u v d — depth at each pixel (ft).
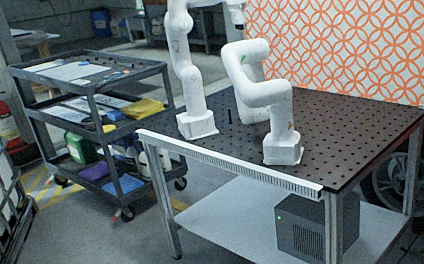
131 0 26.126
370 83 6.305
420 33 5.532
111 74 7.530
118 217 8.623
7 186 7.935
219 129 5.757
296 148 4.651
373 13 5.806
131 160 8.838
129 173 9.117
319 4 6.256
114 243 7.858
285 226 5.847
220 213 7.148
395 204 7.587
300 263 5.908
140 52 22.606
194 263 7.205
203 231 6.729
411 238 7.393
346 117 5.822
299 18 6.575
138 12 26.206
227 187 7.898
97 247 7.786
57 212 8.954
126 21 24.237
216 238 6.545
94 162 9.722
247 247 6.299
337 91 6.731
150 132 5.858
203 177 9.870
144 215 8.622
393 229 6.438
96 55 9.228
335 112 6.016
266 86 4.369
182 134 5.652
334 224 4.474
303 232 5.661
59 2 25.963
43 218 8.785
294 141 4.671
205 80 17.016
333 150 4.951
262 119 5.167
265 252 6.169
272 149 4.630
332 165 4.628
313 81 6.937
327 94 6.729
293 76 7.149
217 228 6.774
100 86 6.828
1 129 10.005
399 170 7.143
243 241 6.432
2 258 7.092
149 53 22.230
